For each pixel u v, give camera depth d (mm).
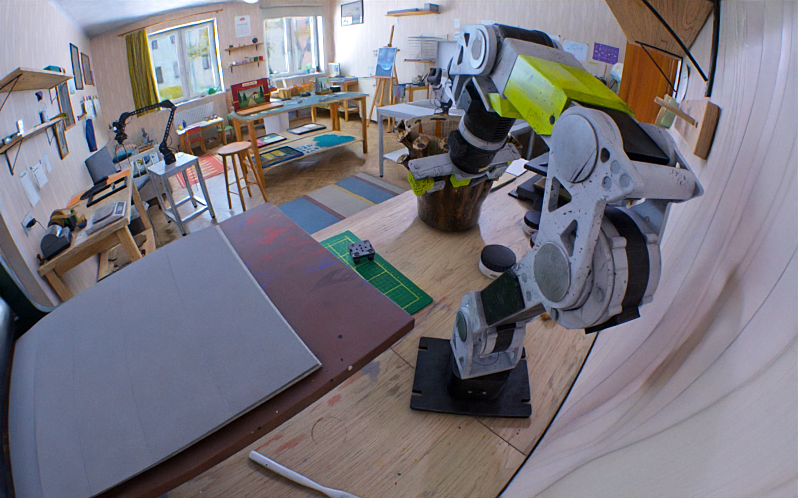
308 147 3323
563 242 155
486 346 316
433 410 378
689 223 189
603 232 137
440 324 511
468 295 324
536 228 707
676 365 105
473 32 212
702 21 180
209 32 3704
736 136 102
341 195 2727
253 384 188
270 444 334
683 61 459
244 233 356
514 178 1005
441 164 358
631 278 131
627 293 133
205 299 251
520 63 172
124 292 249
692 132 200
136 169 2623
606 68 2302
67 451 99
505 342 318
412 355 461
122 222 1029
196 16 3262
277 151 3222
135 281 264
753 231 68
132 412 150
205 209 2357
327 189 2834
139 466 119
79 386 150
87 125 1954
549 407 373
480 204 690
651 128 127
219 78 4341
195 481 269
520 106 185
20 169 648
